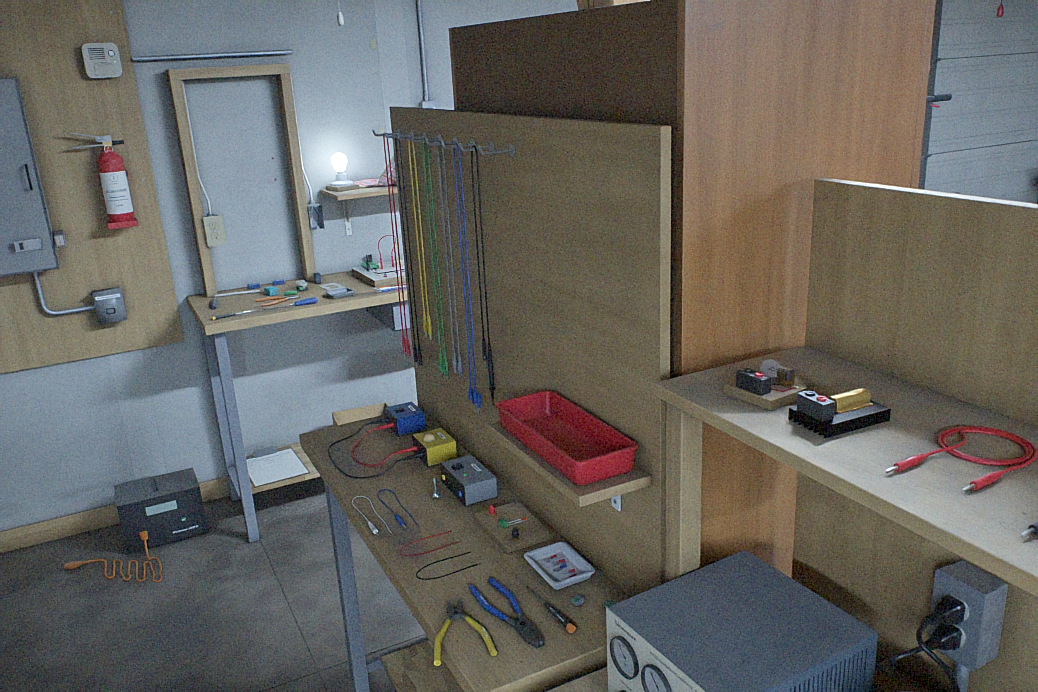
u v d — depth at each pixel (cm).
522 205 154.4
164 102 323.9
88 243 323.2
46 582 317.4
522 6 377.8
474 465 185.9
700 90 115.4
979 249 102.5
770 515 144.2
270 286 341.7
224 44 328.0
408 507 180.2
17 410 328.9
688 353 126.7
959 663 113.2
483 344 173.0
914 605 121.9
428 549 164.3
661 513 132.8
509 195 158.4
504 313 170.4
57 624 292.5
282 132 346.0
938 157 513.3
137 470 355.3
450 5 363.2
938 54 490.9
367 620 285.7
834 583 135.6
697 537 126.3
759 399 109.6
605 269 133.4
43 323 323.5
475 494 178.9
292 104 336.4
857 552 129.9
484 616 143.7
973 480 87.2
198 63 325.6
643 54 120.7
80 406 338.8
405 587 152.8
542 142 143.5
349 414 377.6
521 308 163.0
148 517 332.3
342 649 272.2
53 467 340.2
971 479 89.3
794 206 128.5
